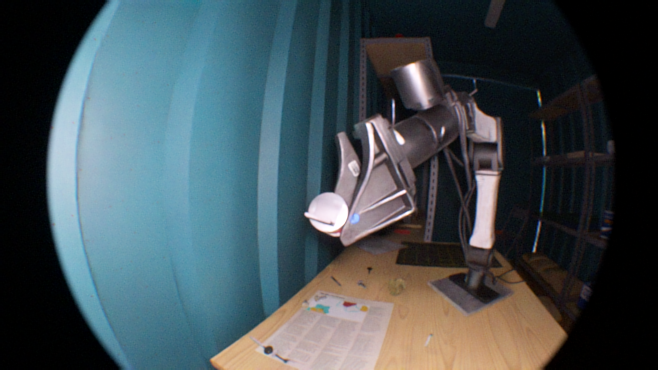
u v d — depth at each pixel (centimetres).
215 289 37.5
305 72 75.5
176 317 29.5
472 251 49.5
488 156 44.3
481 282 48.0
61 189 9.3
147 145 27.0
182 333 29.6
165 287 28.9
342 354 32.3
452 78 244.2
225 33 35.0
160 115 28.8
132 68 20.8
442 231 254.6
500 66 205.7
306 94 77.7
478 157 46.6
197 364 30.1
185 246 32.6
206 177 36.7
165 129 30.3
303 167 79.7
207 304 34.7
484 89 228.6
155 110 27.5
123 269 20.9
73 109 9.9
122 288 19.7
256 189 56.3
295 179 67.7
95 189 17.5
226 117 40.1
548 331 21.3
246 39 41.1
